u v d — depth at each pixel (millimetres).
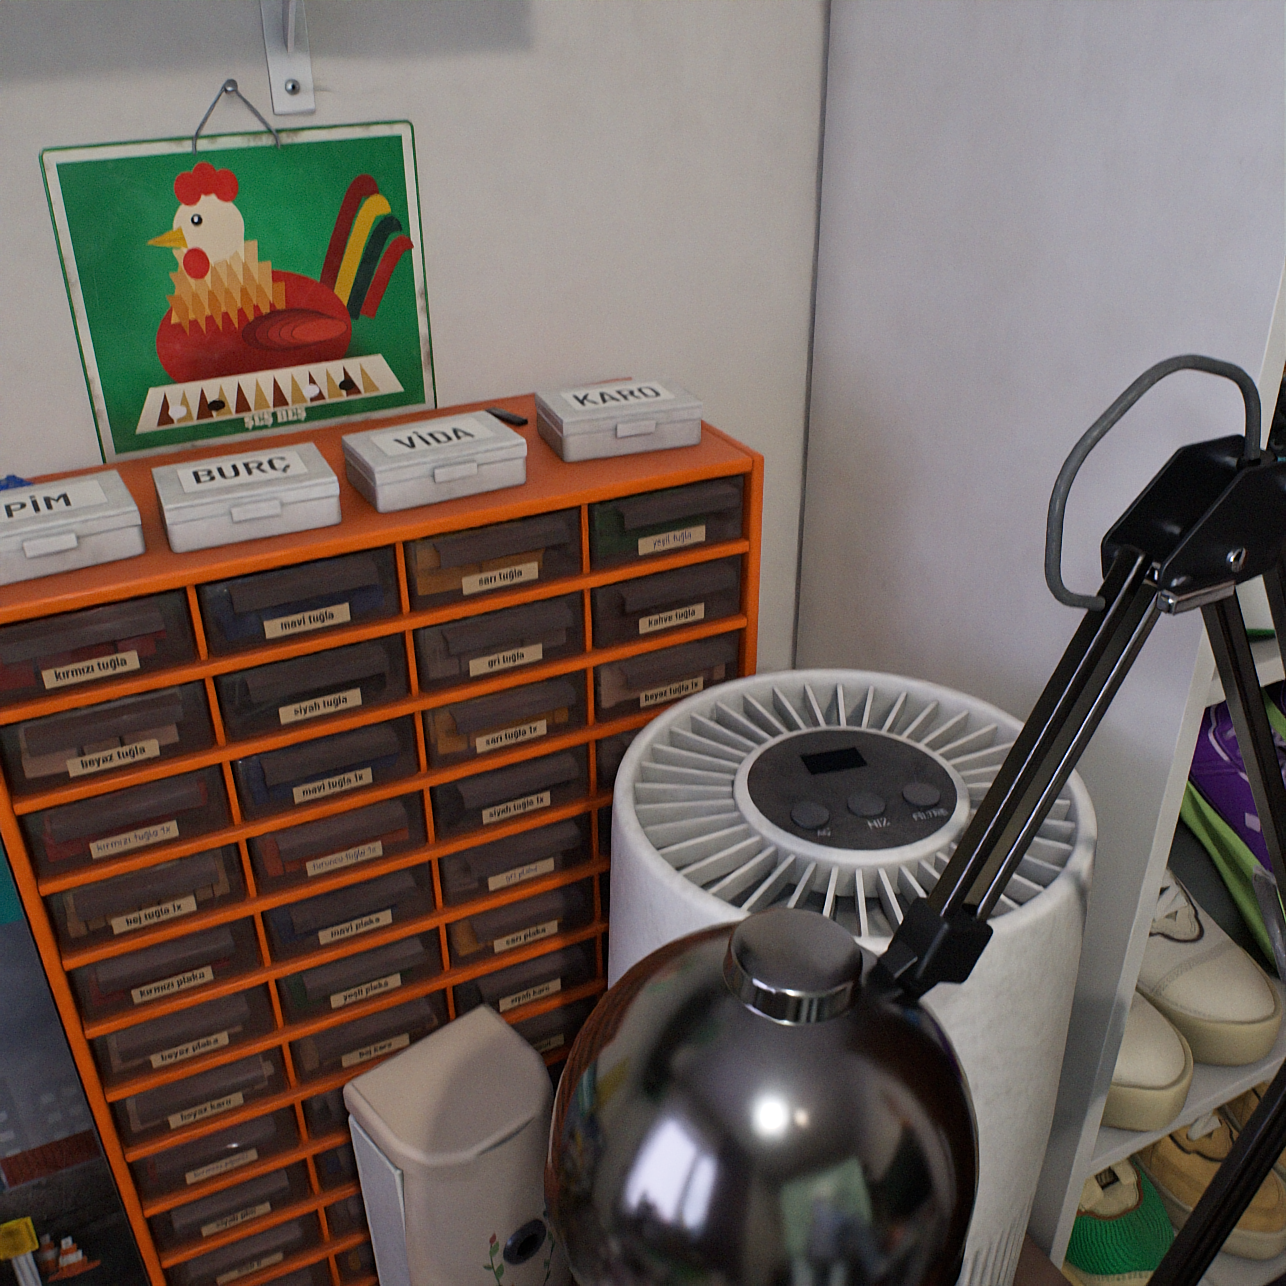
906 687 688
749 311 814
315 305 681
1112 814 680
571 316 758
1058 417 650
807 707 691
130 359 649
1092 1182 1056
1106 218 591
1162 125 550
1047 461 664
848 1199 294
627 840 571
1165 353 578
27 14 566
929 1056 321
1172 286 566
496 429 628
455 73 666
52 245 613
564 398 670
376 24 638
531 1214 660
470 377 745
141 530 553
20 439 644
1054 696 326
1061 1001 570
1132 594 318
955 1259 322
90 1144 693
